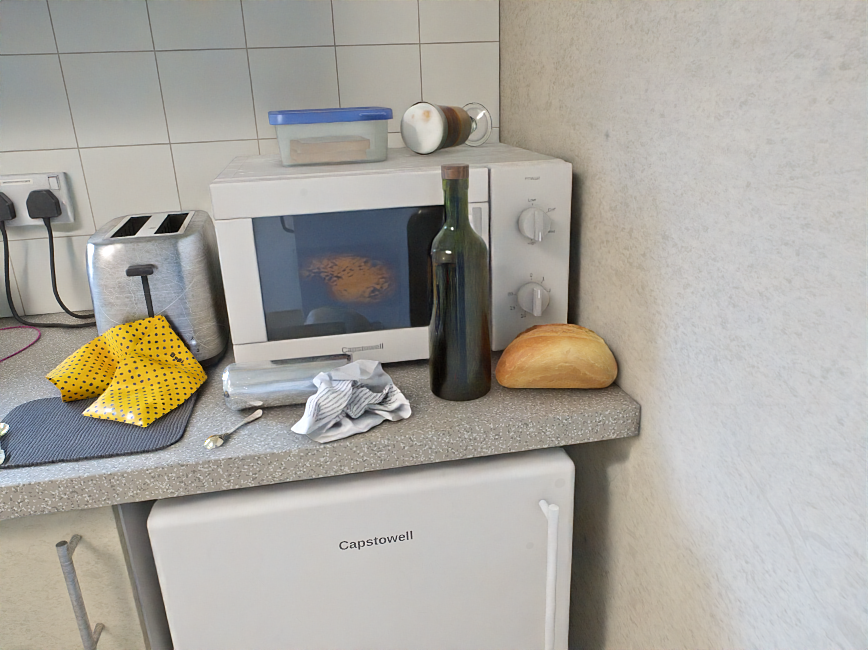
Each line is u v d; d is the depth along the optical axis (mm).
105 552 778
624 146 784
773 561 586
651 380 775
